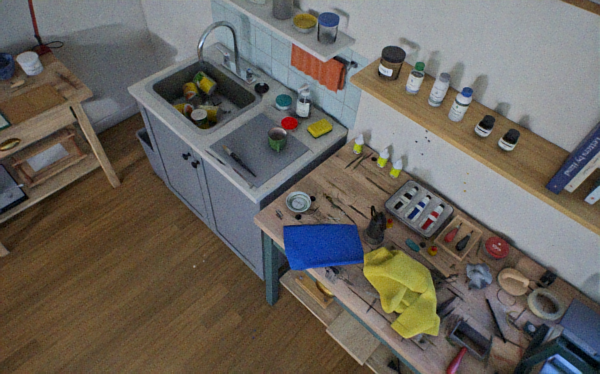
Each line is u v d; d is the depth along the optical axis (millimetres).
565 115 1098
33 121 1921
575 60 1007
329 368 2007
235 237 2109
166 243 2391
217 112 1961
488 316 1317
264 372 1983
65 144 2523
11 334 2042
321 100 1816
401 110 1231
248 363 2006
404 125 1545
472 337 1244
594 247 1261
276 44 1818
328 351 2056
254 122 1780
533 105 1145
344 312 1926
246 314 2154
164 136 2004
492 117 1137
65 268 2268
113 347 2024
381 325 1285
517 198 1362
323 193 1592
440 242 1473
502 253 1425
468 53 1197
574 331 1296
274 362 2013
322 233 1476
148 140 2536
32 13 2070
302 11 1577
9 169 2424
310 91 1836
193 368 1981
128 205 2541
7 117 1911
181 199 2445
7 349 1999
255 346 2056
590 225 1000
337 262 1401
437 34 1233
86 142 2605
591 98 1030
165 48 2686
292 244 1443
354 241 1461
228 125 1769
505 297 1359
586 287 1367
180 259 2332
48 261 2290
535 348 1185
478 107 1245
